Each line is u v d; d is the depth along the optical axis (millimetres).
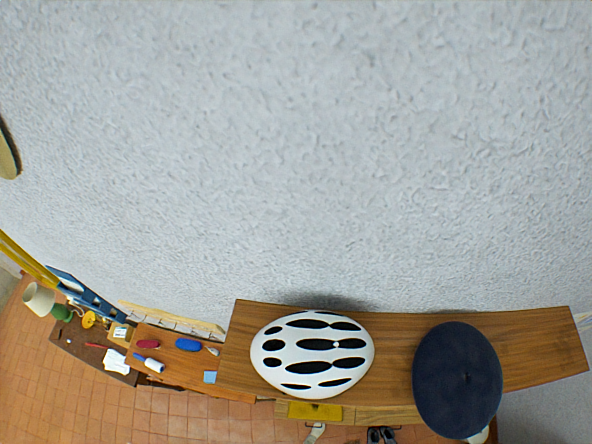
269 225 348
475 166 226
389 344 507
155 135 244
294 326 448
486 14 115
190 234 394
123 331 1219
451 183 249
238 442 1490
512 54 131
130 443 1344
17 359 1591
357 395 435
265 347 418
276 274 463
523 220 272
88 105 209
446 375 399
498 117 178
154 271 555
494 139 196
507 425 1208
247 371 474
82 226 441
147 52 168
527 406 1095
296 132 230
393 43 153
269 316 564
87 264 644
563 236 280
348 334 420
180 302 726
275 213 327
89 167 291
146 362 1002
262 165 266
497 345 468
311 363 396
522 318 503
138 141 251
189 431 1513
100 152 267
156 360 1058
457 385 382
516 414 1168
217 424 1582
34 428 1157
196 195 316
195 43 165
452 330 468
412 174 249
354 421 1301
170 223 377
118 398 1608
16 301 2114
